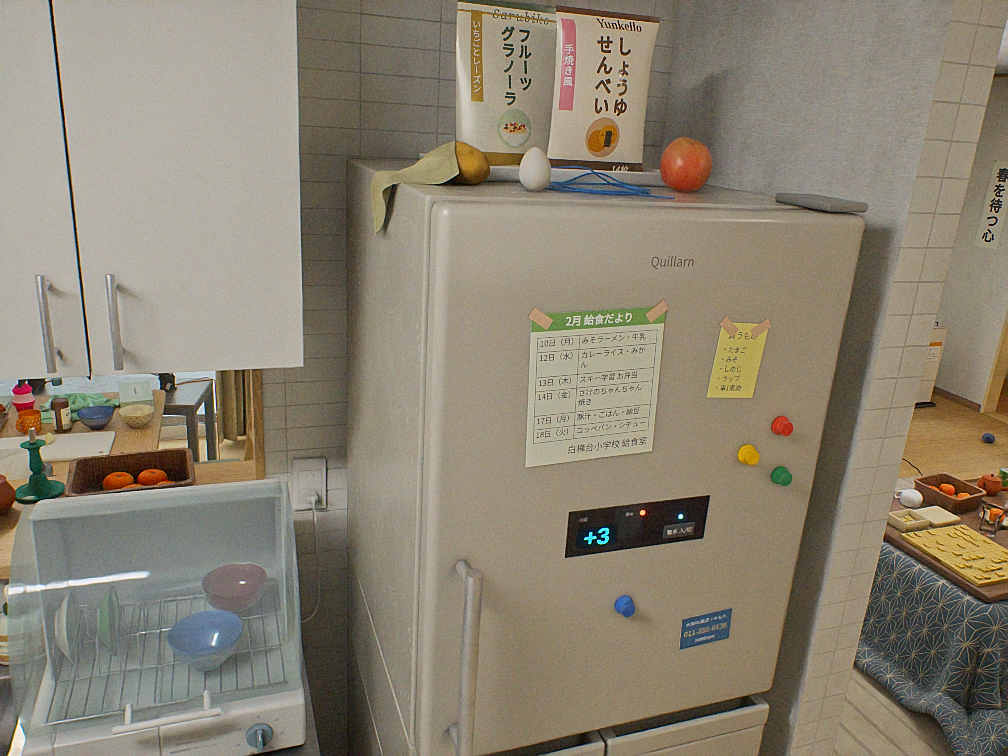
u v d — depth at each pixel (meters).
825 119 1.262
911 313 1.184
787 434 1.117
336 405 1.654
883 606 3.047
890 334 1.183
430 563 1.006
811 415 1.146
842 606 1.343
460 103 1.290
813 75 1.282
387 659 1.308
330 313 1.588
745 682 1.281
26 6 0.981
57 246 1.076
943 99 1.079
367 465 1.399
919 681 2.841
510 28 1.289
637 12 1.610
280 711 1.298
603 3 1.580
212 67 1.072
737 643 1.245
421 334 0.973
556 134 1.257
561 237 0.921
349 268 1.478
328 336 1.601
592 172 1.209
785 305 1.066
